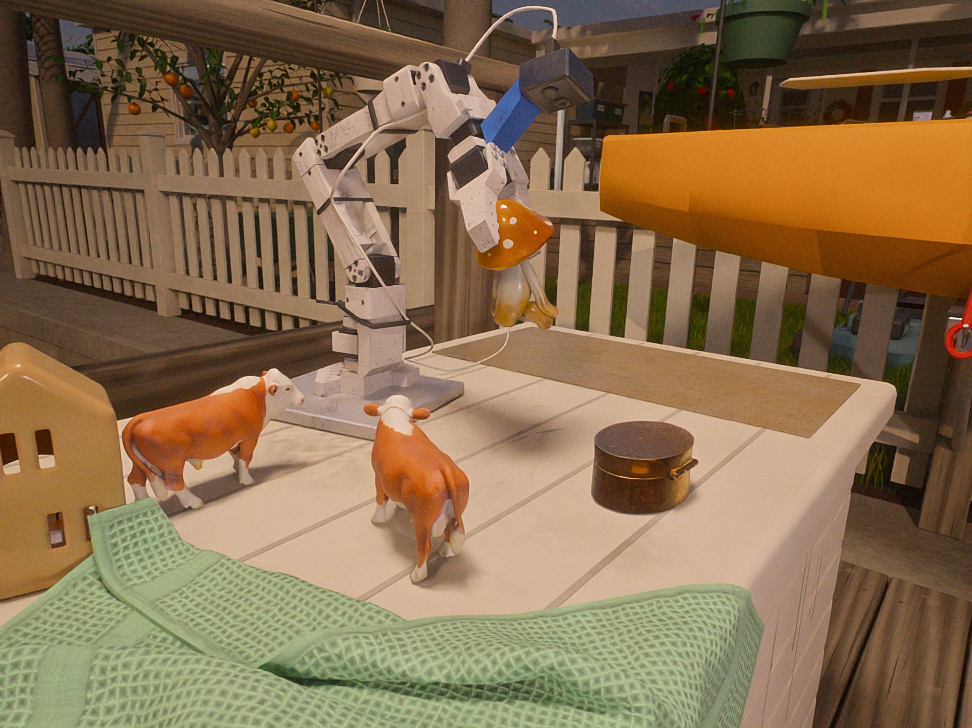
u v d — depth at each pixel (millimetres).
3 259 5988
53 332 3732
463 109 531
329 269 6090
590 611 368
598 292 2253
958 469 1613
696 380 821
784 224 1181
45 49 4615
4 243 6346
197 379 902
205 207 3542
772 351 1954
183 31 764
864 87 11241
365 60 900
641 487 481
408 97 558
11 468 534
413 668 302
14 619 347
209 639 335
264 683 281
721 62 6581
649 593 380
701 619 358
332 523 462
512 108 530
